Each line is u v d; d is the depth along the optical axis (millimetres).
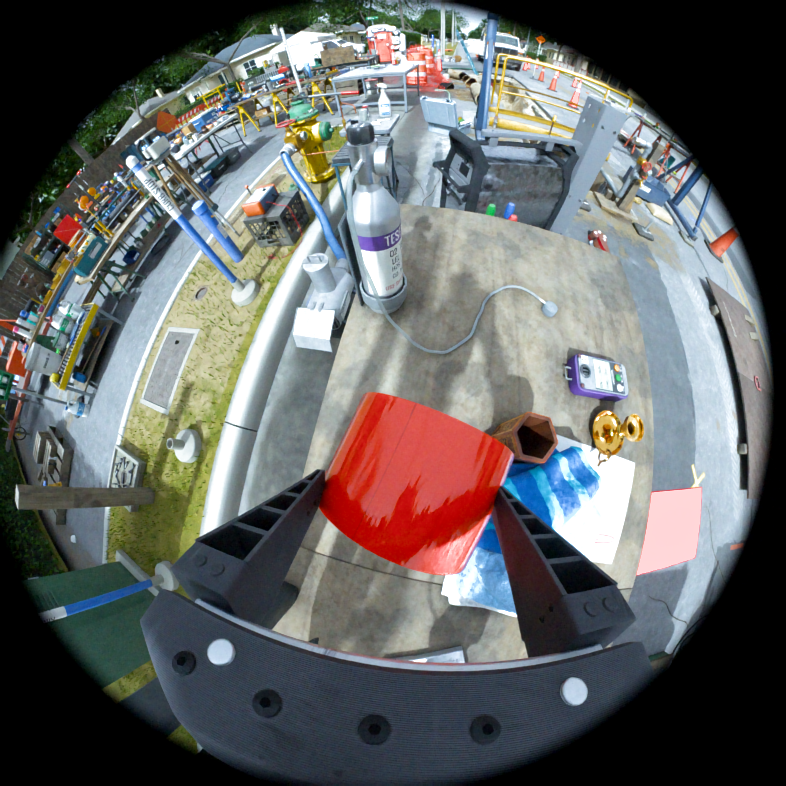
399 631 311
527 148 755
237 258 1561
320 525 379
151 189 598
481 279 467
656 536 537
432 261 494
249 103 3797
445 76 3024
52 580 478
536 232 492
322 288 1147
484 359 420
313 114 1150
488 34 745
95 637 449
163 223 2107
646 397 349
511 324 432
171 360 1437
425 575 336
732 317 928
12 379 892
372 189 230
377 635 313
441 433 95
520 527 74
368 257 321
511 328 429
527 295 445
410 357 439
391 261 332
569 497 251
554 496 257
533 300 440
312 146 1422
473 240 500
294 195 1339
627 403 355
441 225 525
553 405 381
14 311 2465
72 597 501
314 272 1021
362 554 359
